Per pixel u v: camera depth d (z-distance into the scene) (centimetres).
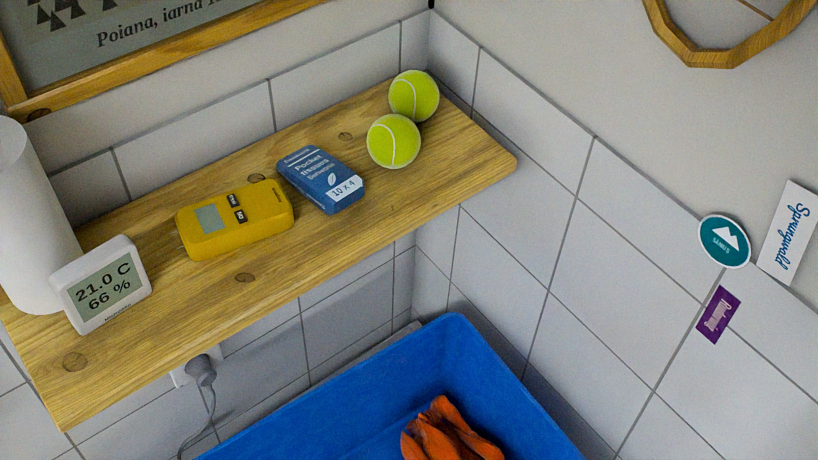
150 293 83.2
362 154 97.1
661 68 76.6
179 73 85.0
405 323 161.0
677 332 92.7
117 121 83.9
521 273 116.0
